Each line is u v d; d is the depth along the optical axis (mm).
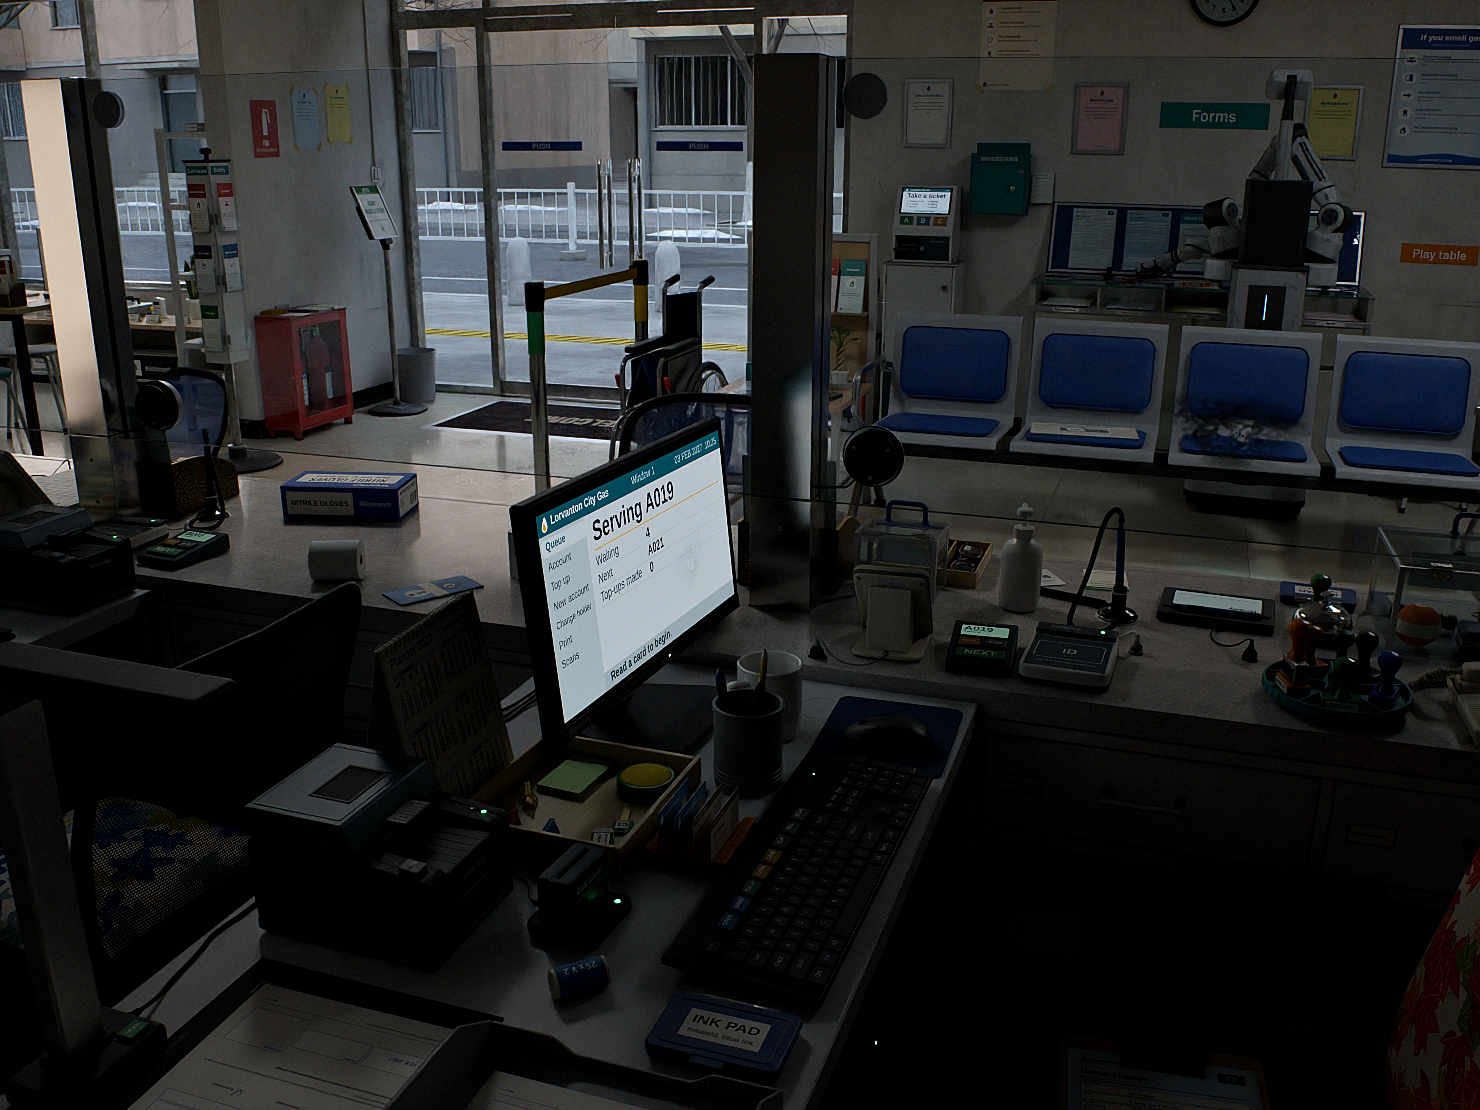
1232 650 1848
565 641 1417
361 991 1125
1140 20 6058
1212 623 1927
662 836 1336
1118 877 2066
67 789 2324
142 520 2336
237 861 1656
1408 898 1619
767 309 1871
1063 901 1866
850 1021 1127
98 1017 1017
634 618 1561
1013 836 1774
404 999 1116
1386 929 1890
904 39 6433
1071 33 6174
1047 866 1957
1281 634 1908
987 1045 1983
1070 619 1932
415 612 1987
